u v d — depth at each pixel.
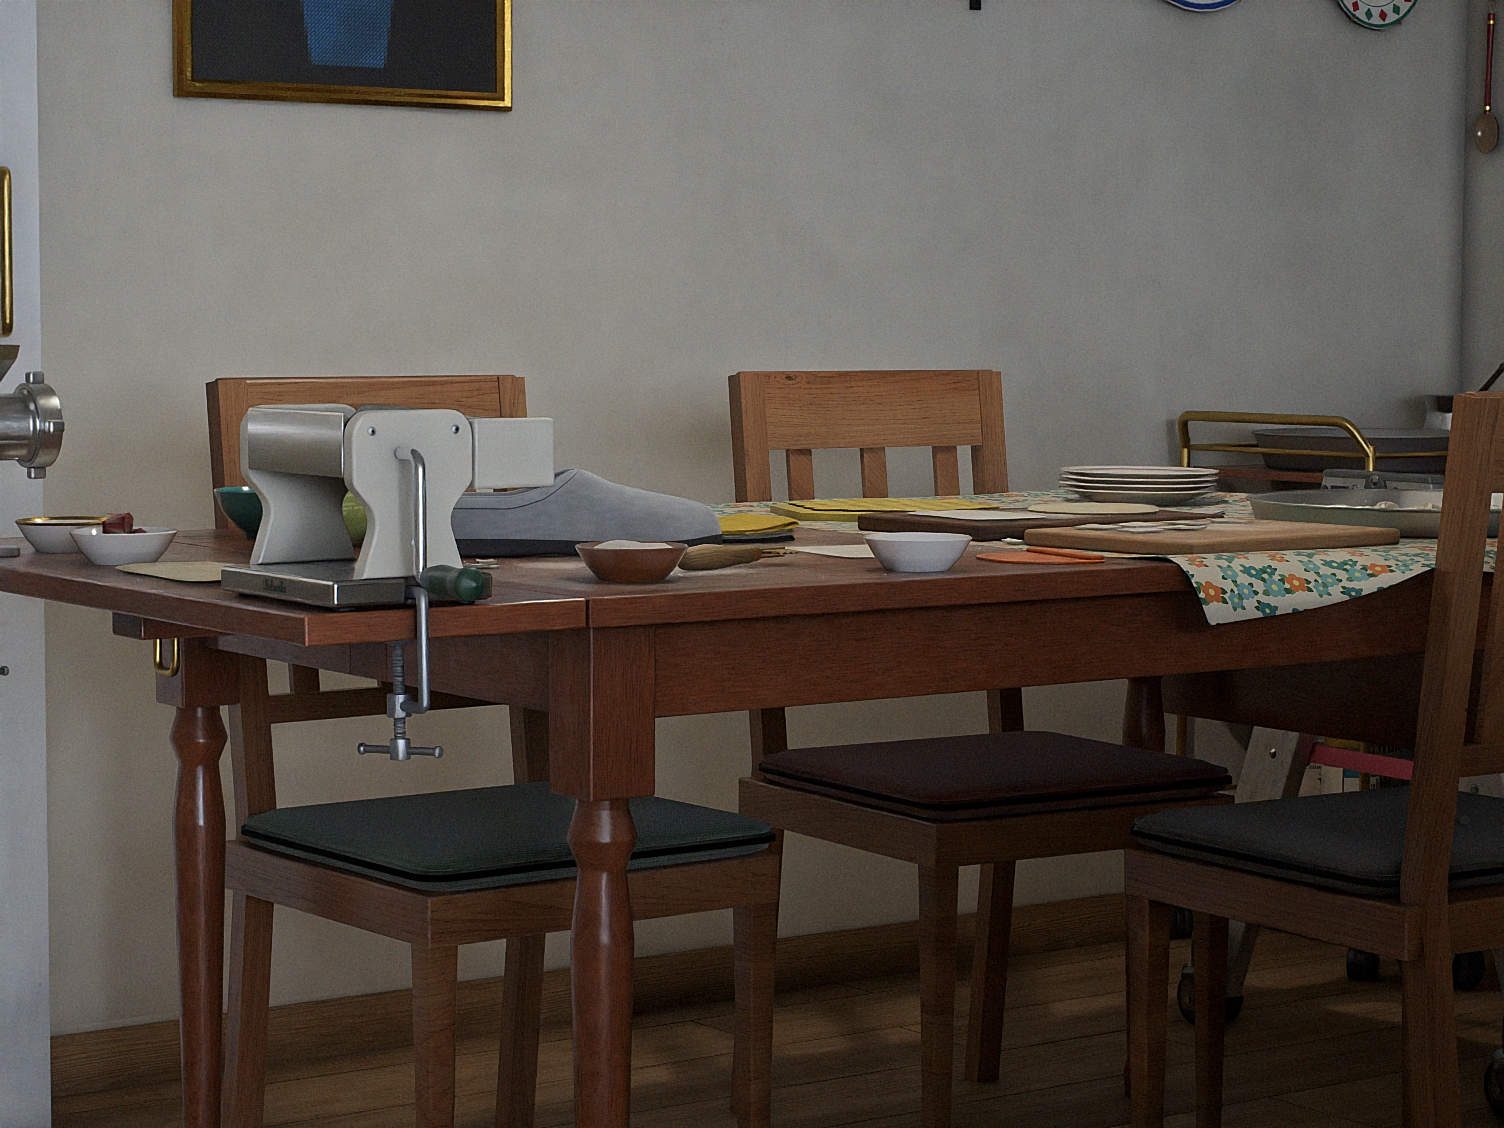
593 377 4.427
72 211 3.972
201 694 3.226
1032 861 4.943
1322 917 3.126
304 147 4.150
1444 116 5.365
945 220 4.766
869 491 3.972
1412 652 3.182
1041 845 3.602
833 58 4.629
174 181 4.048
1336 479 4.219
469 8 4.270
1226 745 5.165
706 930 4.596
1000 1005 4.116
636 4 4.429
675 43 4.470
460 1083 4.102
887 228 4.704
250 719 3.393
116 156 4.001
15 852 3.753
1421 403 5.376
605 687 2.608
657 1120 3.918
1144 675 2.977
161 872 4.097
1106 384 4.970
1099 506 3.382
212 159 4.076
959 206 4.780
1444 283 5.390
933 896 3.536
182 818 3.245
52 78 3.946
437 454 2.457
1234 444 5.067
